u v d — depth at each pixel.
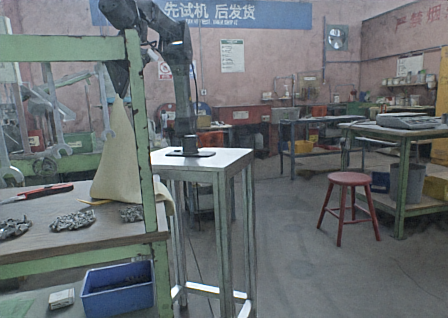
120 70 0.741
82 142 2.093
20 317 0.842
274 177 3.864
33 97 2.263
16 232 0.556
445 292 1.541
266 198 3.082
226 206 0.961
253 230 1.271
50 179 2.059
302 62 5.640
